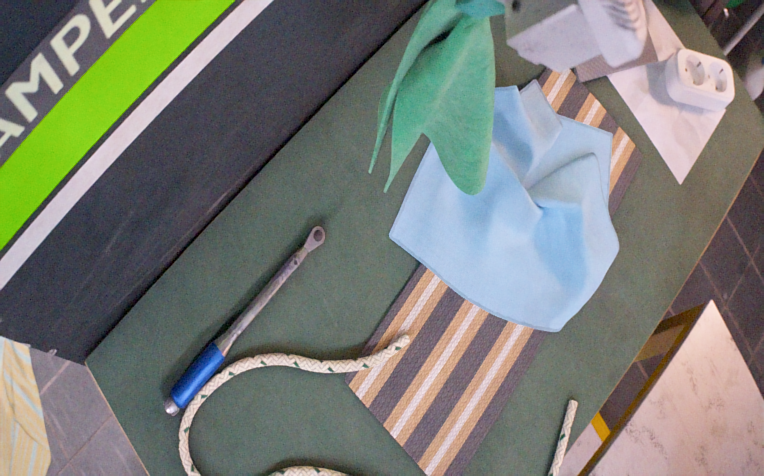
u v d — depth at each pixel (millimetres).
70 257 633
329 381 827
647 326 835
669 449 802
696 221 862
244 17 590
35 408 1650
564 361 828
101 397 1668
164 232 783
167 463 808
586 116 886
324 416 819
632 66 889
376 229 862
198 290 849
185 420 807
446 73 467
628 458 802
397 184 873
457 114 563
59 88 447
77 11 408
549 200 825
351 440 813
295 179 875
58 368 1681
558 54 361
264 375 829
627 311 839
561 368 827
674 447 803
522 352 827
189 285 850
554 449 807
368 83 899
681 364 824
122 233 693
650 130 887
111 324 845
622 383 1664
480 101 529
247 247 859
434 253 850
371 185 873
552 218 852
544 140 862
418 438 809
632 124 889
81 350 820
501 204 831
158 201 713
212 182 797
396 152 536
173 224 789
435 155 878
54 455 1638
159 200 713
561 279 842
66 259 628
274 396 824
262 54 669
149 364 831
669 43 914
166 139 633
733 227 1743
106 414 1660
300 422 818
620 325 836
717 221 862
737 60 1847
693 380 819
